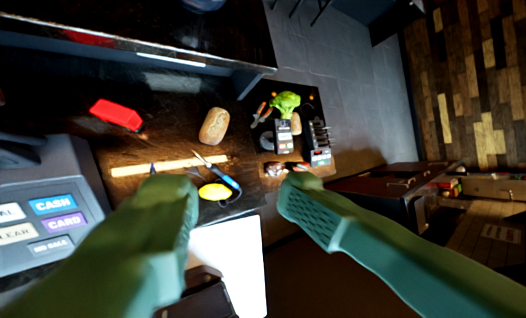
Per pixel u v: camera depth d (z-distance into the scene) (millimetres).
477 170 3070
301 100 847
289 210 77
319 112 916
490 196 1822
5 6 165
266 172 701
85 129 329
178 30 249
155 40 232
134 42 222
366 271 1086
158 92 399
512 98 2581
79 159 278
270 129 734
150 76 392
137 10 223
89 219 293
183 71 431
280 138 617
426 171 1853
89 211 291
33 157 239
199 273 475
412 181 1534
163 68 407
